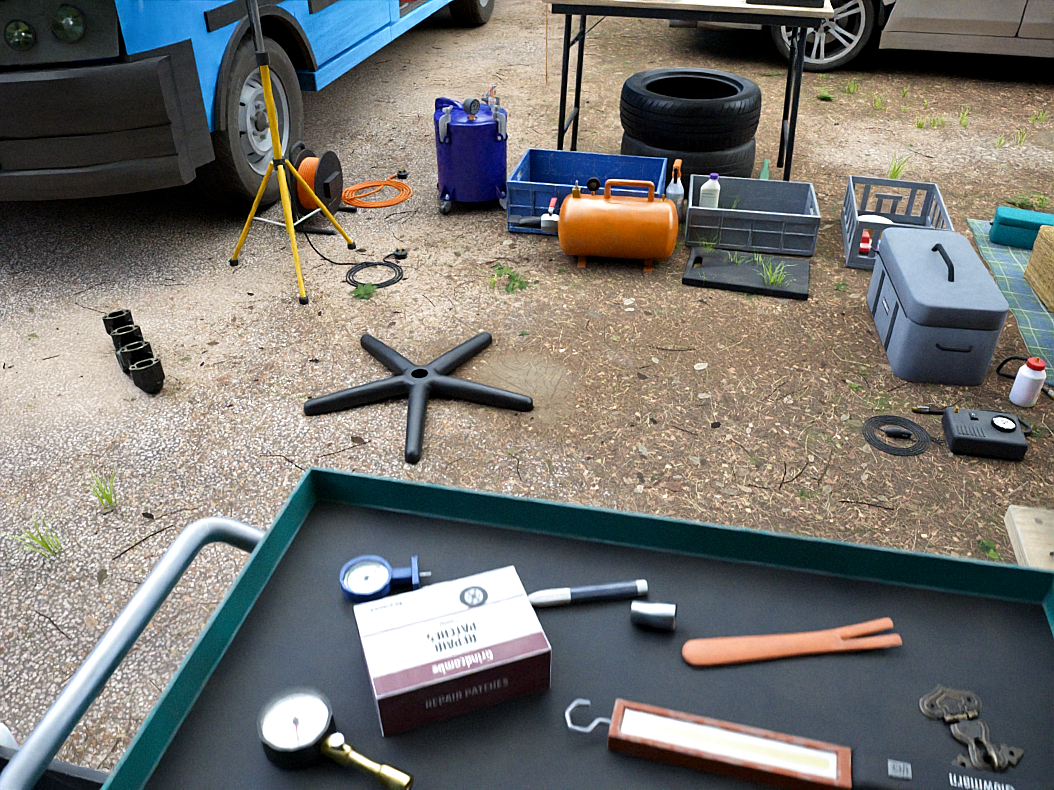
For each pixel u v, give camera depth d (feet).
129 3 8.922
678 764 2.121
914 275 8.646
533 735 2.198
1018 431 7.646
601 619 2.509
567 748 2.167
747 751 2.094
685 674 2.350
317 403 8.140
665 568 2.674
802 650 2.391
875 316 9.580
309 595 2.582
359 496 2.890
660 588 2.607
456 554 2.723
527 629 2.273
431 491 2.806
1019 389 8.233
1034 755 2.132
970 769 2.009
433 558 2.709
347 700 2.281
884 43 17.731
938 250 8.921
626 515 2.688
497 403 8.253
